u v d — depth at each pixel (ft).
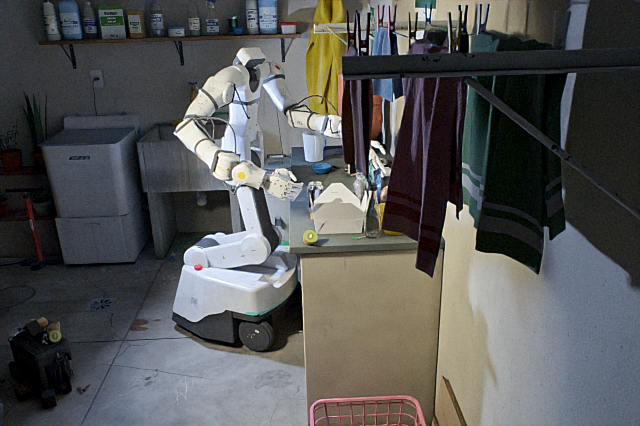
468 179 4.045
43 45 12.687
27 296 11.457
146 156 11.835
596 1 3.148
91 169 11.800
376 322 7.085
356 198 7.259
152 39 12.023
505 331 4.792
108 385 8.710
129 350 9.577
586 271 3.376
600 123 3.155
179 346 9.651
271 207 12.744
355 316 7.041
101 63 12.878
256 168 7.005
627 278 2.949
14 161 13.120
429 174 3.077
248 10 12.211
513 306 4.585
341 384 7.406
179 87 13.144
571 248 3.554
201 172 12.009
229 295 9.147
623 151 2.942
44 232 13.027
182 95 13.213
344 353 7.233
